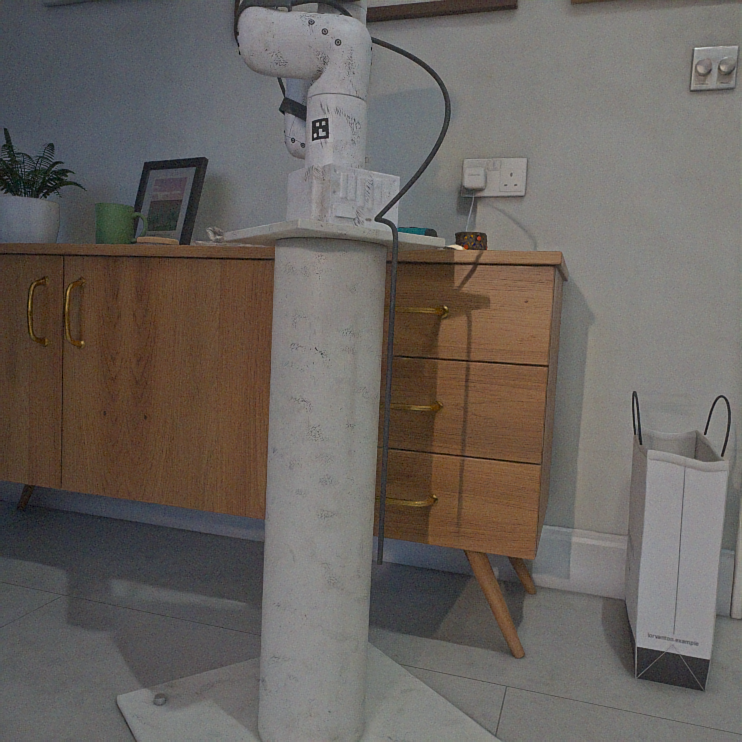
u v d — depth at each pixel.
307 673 0.878
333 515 0.865
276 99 1.692
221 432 1.307
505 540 1.153
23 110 1.928
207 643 1.212
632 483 1.285
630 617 1.233
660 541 1.136
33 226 1.622
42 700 1.015
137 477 1.372
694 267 1.429
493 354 1.140
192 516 1.821
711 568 1.112
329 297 0.840
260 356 1.272
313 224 0.768
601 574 1.509
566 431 1.528
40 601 1.349
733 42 1.382
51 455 1.435
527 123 1.513
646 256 1.456
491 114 1.536
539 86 1.501
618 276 1.475
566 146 1.491
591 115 1.472
